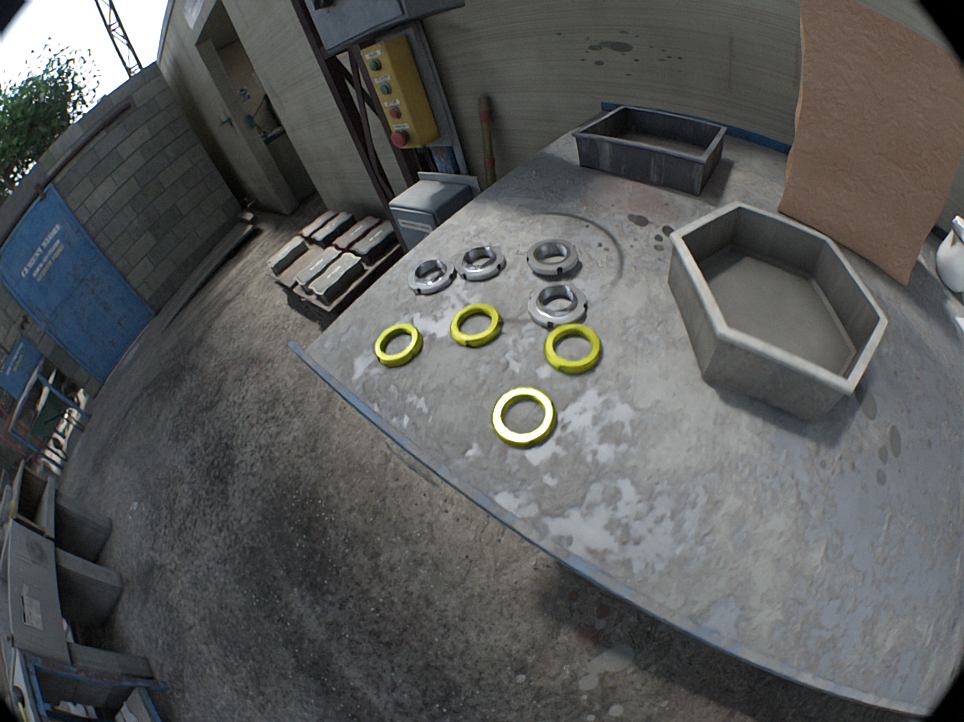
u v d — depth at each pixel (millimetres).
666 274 346
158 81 1711
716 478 219
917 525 106
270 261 1798
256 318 2019
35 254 1381
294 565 1037
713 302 233
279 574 1023
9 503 545
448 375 339
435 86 564
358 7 379
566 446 270
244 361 1790
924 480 121
